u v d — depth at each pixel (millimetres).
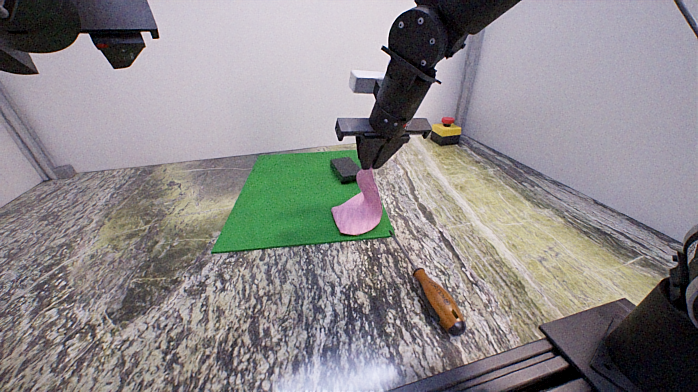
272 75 713
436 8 242
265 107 749
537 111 656
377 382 269
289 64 711
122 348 302
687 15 237
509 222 496
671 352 203
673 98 425
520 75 687
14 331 322
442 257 420
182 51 635
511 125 737
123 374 279
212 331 319
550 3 587
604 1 493
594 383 235
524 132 701
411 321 326
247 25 643
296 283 379
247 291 368
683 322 194
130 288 376
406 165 722
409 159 756
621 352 239
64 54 582
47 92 607
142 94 657
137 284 382
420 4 248
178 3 590
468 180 642
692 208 423
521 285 371
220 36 640
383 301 352
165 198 588
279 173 680
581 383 240
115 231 488
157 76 647
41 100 611
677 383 206
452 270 397
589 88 538
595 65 522
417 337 309
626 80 479
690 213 426
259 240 455
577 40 546
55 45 181
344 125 356
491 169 693
